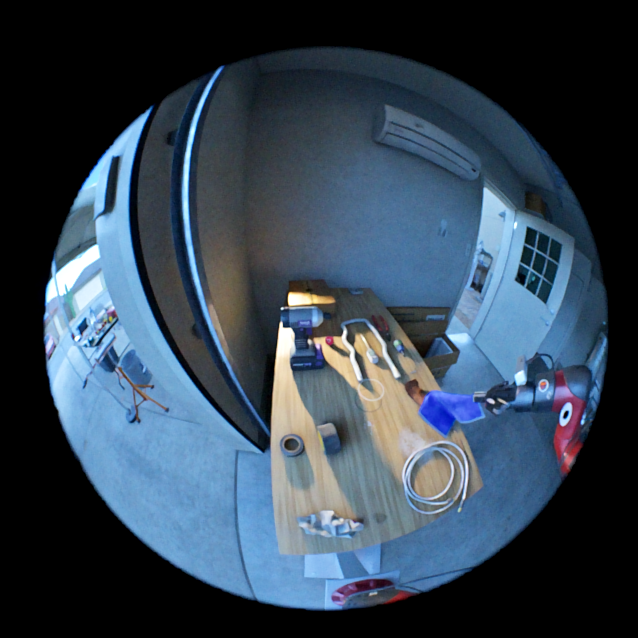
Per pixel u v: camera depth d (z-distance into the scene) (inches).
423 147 18.70
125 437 20.06
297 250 38.74
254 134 17.95
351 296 40.06
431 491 8.95
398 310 52.35
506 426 32.32
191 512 13.82
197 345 17.14
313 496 9.94
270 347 55.98
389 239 39.23
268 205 30.87
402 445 13.90
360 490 10.40
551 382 3.44
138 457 18.06
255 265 39.25
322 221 35.14
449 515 15.64
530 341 36.19
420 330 55.41
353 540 5.92
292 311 17.85
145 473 15.26
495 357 58.12
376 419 16.69
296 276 42.82
